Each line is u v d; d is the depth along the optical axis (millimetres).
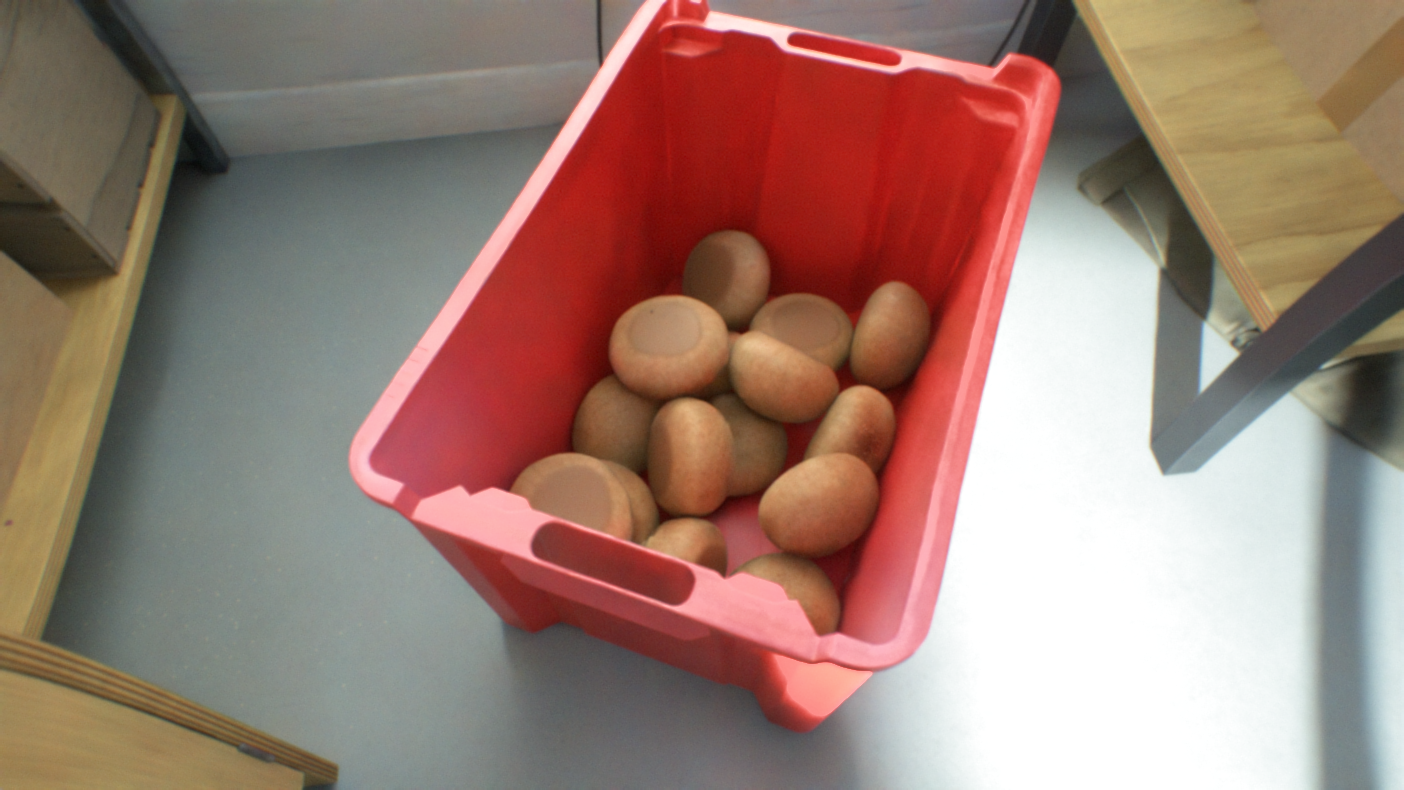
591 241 763
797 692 617
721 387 875
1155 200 1074
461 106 1156
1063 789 742
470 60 1111
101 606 853
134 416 969
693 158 880
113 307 893
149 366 1005
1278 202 781
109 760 460
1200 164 810
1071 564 847
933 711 779
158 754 501
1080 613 821
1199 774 745
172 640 833
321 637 830
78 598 858
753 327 919
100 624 843
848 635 704
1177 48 894
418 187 1145
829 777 752
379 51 1086
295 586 858
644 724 780
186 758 529
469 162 1166
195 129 1106
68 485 785
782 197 890
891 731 771
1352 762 750
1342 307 660
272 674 813
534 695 796
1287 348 708
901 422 828
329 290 1057
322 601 849
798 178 862
